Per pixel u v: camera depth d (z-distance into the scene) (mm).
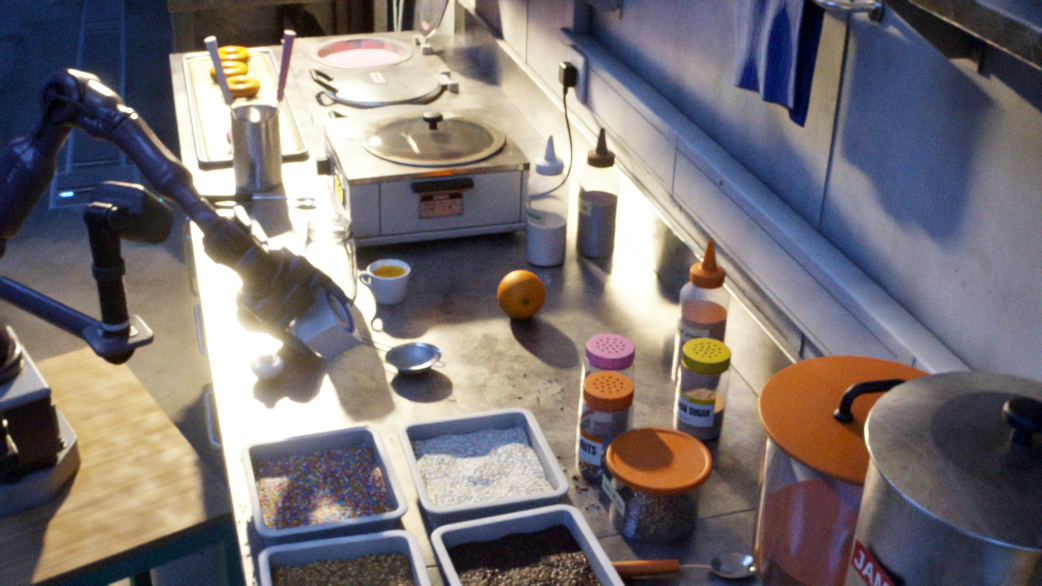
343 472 1468
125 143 1493
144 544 1636
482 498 1436
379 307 1871
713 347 1568
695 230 1877
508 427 1568
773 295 1554
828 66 1443
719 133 1757
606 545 1403
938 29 1150
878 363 1136
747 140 1675
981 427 791
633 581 1350
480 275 1974
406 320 1839
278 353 1743
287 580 1296
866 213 1405
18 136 4867
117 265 1210
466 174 2013
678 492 1365
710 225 1713
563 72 2142
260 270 1491
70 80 1512
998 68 1141
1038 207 1110
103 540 1635
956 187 1232
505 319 1853
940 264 1274
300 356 1738
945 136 1239
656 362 1760
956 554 730
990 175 1175
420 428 1532
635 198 2051
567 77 2143
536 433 1522
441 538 1346
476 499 1433
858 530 830
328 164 2134
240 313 1828
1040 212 1108
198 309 2093
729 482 1516
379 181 1972
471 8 2982
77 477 1755
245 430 1574
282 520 1384
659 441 1443
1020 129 1122
